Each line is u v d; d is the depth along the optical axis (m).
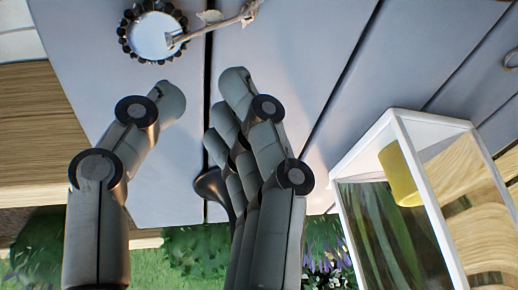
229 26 0.175
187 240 0.730
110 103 0.213
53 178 0.568
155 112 0.107
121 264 0.085
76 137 0.618
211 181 0.332
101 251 0.081
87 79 0.189
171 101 0.113
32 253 0.622
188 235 0.731
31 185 0.553
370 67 0.224
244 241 0.106
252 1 0.162
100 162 0.091
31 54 0.671
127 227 0.093
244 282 0.097
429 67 0.231
